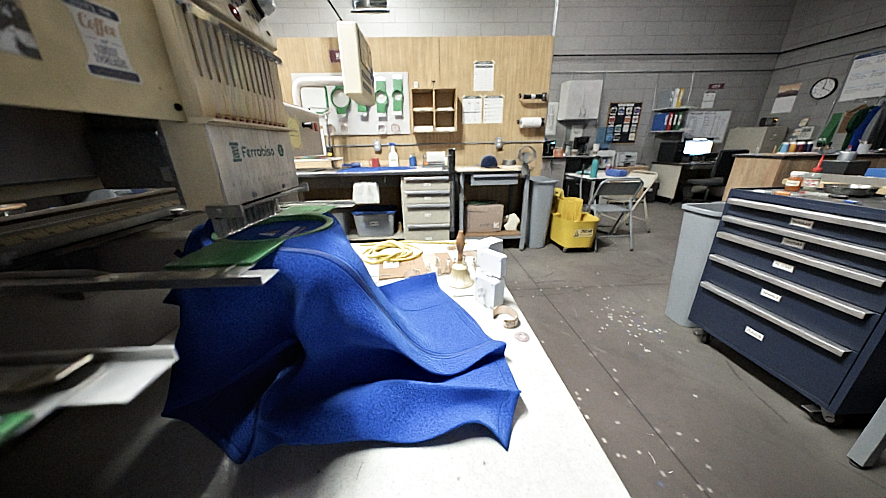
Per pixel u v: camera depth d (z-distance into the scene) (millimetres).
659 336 1734
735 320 1422
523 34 4785
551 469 353
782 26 4917
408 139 3252
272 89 469
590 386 1390
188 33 300
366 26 4649
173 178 339
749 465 1040
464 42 2959
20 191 327
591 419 1224
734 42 4967
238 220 414
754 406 1268
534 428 404
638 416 1233
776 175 3189
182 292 364
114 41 245
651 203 5406
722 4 4768
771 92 5183
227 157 353
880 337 968
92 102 228
